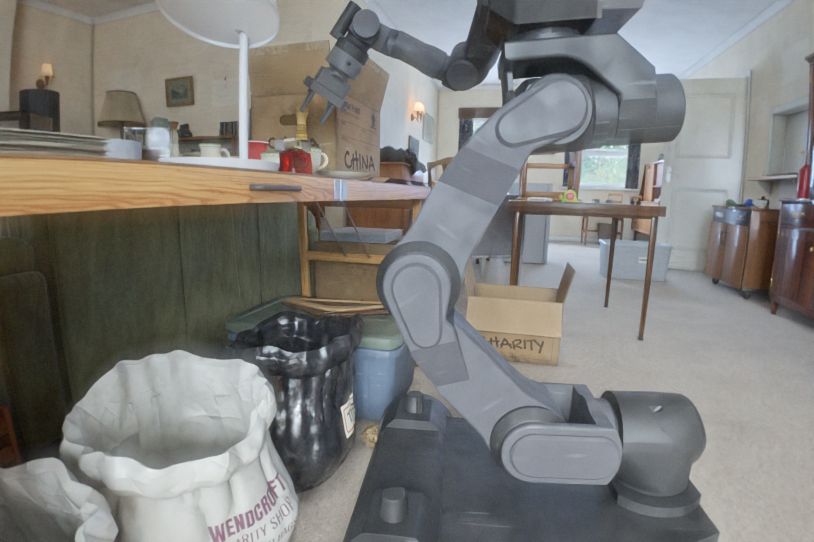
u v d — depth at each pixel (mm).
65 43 3749
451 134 7298
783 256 2597
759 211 3016
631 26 4195
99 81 4098
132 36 3919
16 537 532
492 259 4923
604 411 767
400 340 1291
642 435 725
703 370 1799
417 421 966
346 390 1077
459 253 719
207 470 598
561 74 641
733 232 3284
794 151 3322
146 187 409
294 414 979
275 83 1326
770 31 3402
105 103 3661
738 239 3194
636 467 729
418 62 1059
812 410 1395
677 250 4485
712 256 3667
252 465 708
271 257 1798
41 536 539
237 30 712
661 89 642
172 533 595
